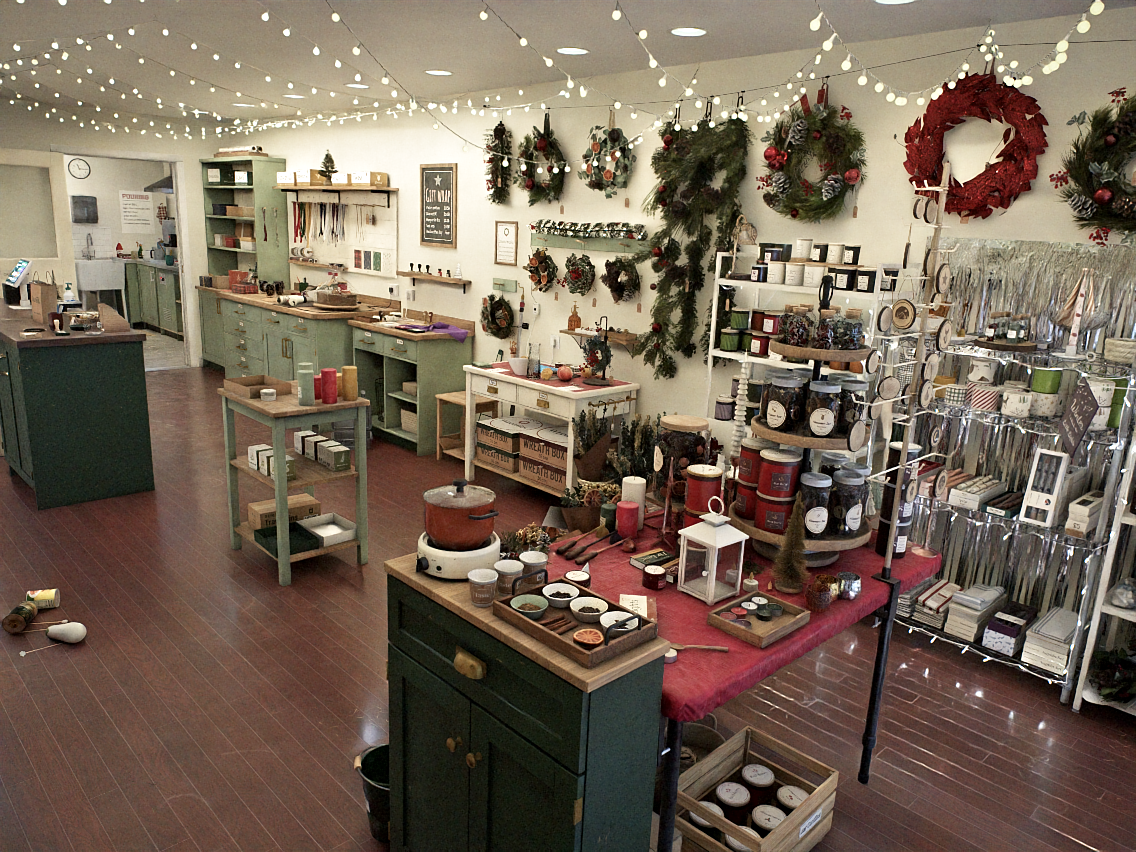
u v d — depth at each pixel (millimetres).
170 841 2167
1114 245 2999
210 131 8173
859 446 1973
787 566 2066
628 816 1612
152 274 10404
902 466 2102
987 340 3019
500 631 1582
